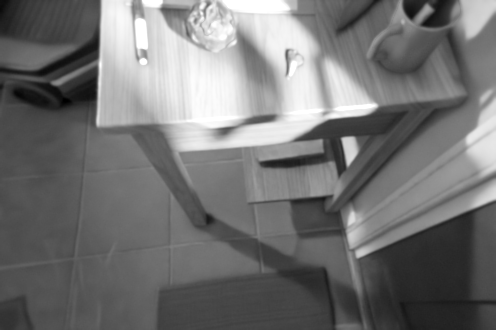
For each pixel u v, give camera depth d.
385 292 0.980
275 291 1.132
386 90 0.542
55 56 1.162
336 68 0.556
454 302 0.692
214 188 1.271
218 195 1.261
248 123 0.536
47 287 1.132
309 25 0.588
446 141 0.632
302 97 0.533
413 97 0.538
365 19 0.595
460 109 0.589
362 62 0.561
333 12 0.599
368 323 1.113
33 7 1.230
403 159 0.790
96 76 1.317
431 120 0.671
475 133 0.537
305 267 1.173
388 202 0.853
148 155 0.648
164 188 1.265
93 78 1.315
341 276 1.166
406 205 0.769
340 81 0.546
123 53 0.553
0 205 1.228
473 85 0.557
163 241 1.193
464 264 0.627
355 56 0.566
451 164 0.602
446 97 0.540
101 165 1.293
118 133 0.524
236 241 1.199
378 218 0.928
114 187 1.262
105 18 0.577
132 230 1.204
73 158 1.300
